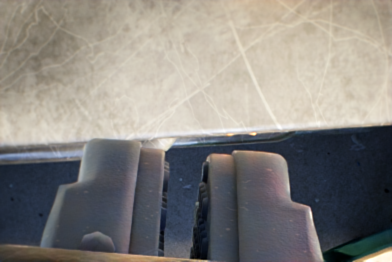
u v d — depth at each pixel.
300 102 0.319
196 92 0.336
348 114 0.313
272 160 0.122
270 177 0.118
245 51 0.325
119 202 0.109
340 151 1.252
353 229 1.262
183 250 1.380
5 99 0.372
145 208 0.110
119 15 0.344
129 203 0.110
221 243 0.107
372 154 1.234
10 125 0.373
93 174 0.114
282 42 0.319
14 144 0.374
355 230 1.261
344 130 0.856
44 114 0.365
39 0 0.358
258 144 1.302
